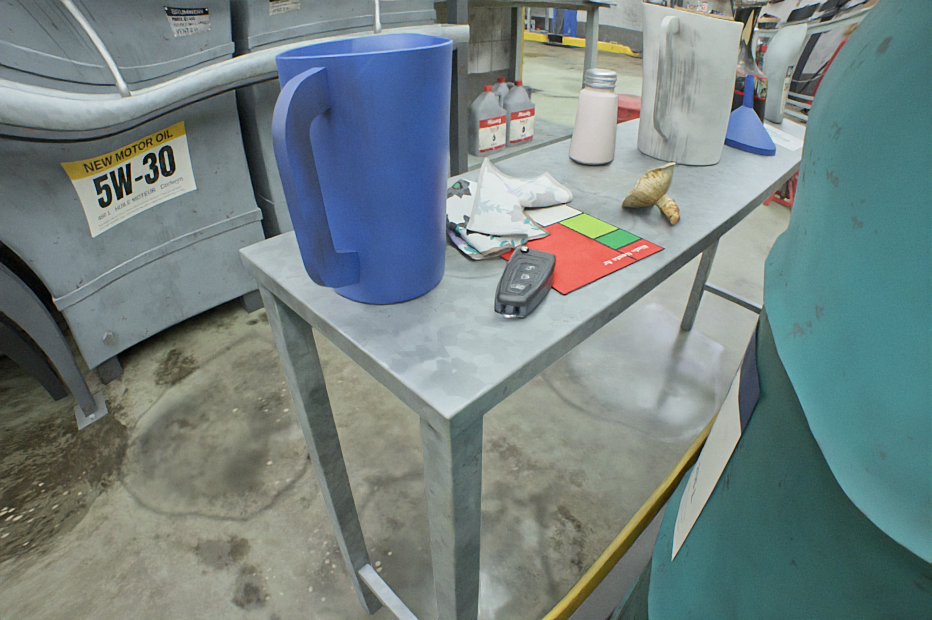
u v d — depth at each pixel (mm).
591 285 374
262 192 1485
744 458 300
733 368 1350
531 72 5382
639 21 7417
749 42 716
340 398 1262
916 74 171
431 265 353
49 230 987
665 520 497
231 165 1306
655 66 564
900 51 183
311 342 478
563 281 377
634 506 1004
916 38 180
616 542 793
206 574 860
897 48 186
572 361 1376
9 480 1009
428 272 353
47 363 1171
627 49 6885
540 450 1124
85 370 1331
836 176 199
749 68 727
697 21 485
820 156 220
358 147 278
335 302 356
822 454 195
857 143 183
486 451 1122
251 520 975
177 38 1003
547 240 434
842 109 200
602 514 991
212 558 894
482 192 454
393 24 1447
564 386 1295
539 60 6240
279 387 1296
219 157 1270
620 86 4824
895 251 160
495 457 1108
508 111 2350
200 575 856
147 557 862
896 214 162
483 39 2698
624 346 1430
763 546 252
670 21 480
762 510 262
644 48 579
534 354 308
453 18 1511
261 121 1310
